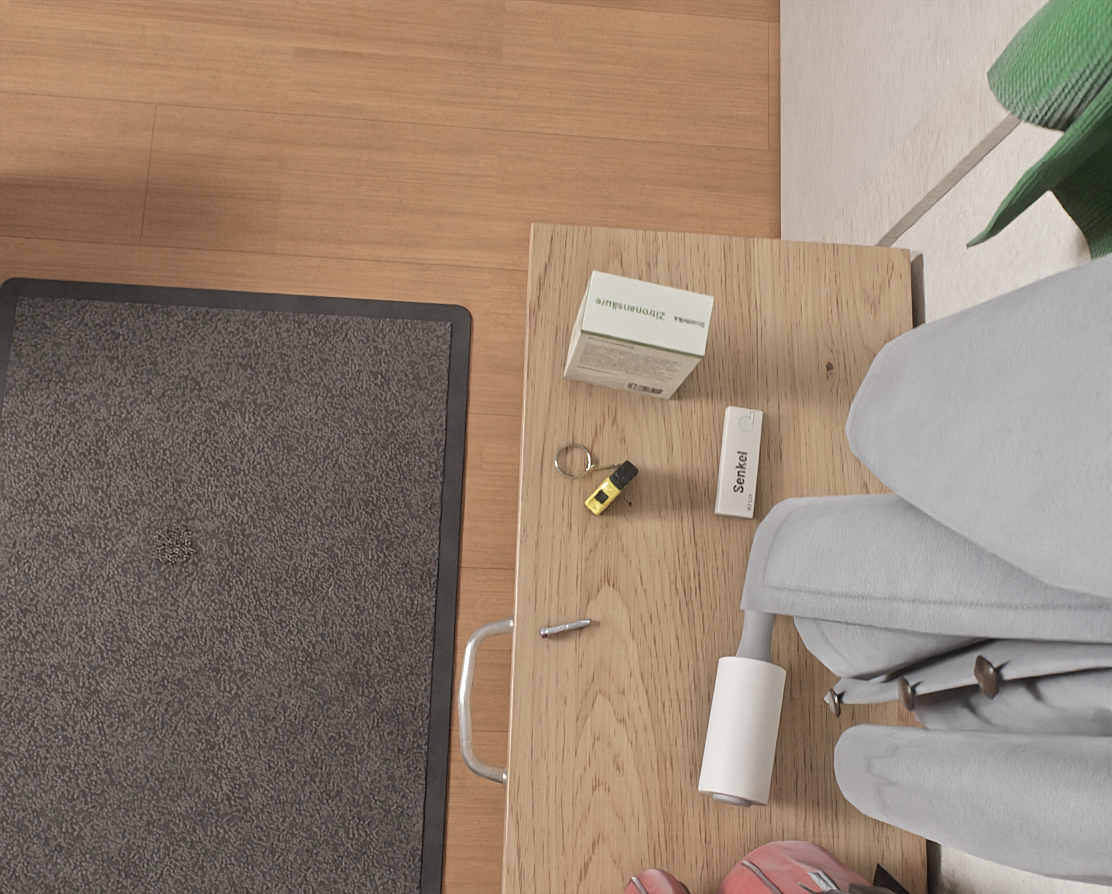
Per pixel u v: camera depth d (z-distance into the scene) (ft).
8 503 4.170
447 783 4.150
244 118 4.569
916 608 1.612
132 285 4.378
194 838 4.012
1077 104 1.669
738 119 4.785
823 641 1.980
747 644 2.735
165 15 4.620
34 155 4.453
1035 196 1.992
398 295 4.489
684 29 4.842
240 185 4.512
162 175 4.489
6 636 4.080
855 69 3.813
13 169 4.434
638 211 4.660
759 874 2.345
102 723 4.055
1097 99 1.613
